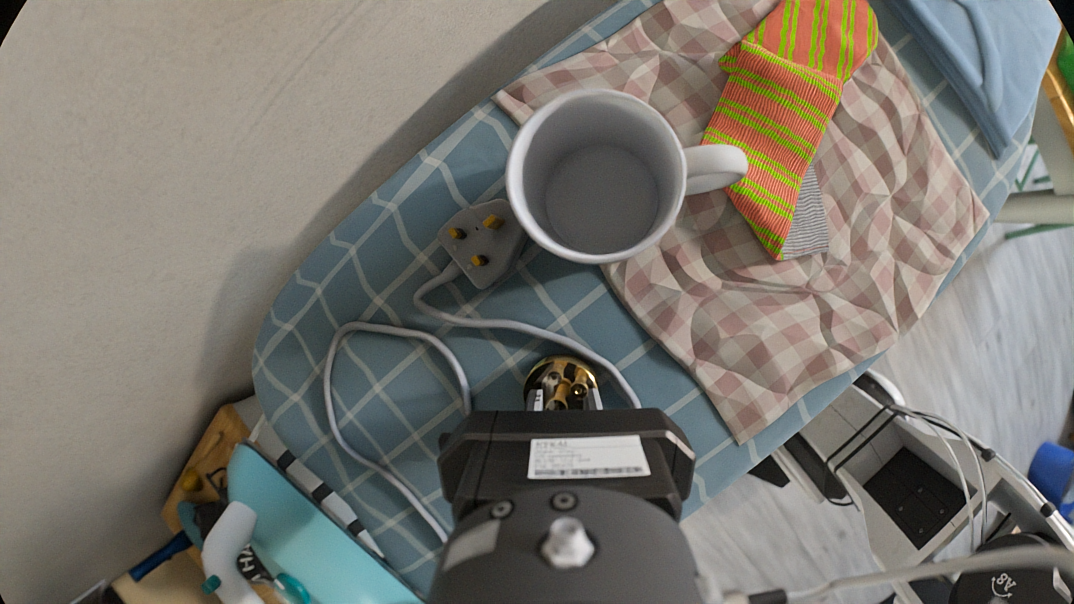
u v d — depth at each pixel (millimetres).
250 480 321
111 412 258
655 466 146
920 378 978
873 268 230
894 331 232
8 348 110
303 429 330
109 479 327
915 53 190
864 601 1129
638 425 173
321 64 190
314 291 304
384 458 318
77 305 155
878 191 220
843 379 247
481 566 88
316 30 165
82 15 59
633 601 72
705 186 220
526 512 102
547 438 169
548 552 86
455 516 137
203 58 126
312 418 325
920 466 319
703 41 225
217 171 194
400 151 345
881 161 215
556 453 159
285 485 341
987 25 148
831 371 243
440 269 282
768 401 257
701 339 259
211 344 349
